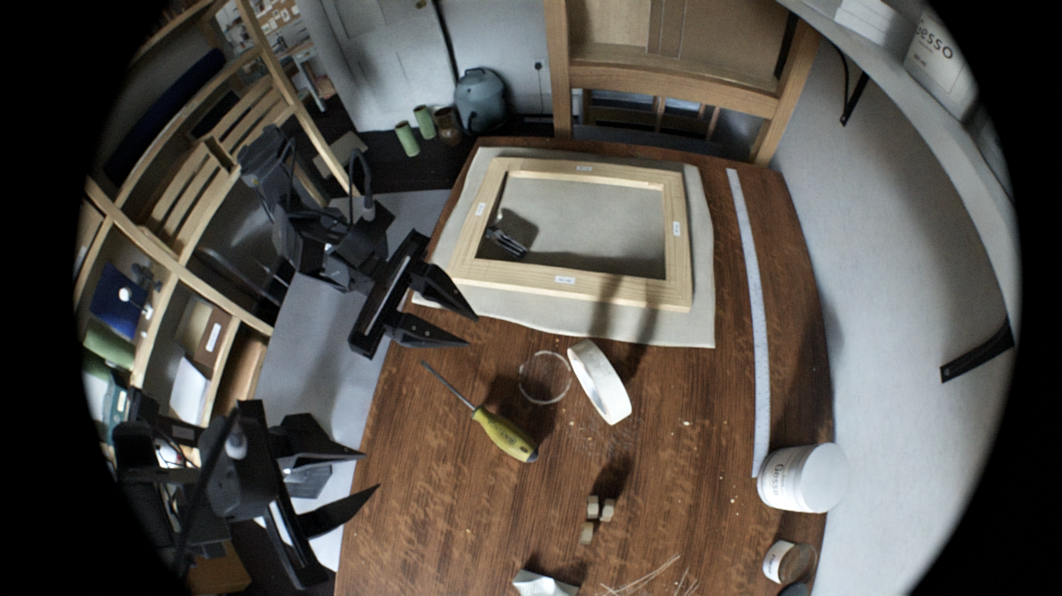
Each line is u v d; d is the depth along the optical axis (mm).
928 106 89
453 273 528
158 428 154
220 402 1023
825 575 240
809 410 380
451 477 392
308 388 620
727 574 285
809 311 458
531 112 2235
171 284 647
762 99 552
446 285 341
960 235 161
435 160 2069
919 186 231
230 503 78
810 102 496
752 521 318
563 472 388
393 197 888
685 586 287
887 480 218
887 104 264
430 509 369
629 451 394
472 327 500
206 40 640
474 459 404
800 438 363
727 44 548
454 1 1495
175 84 546
